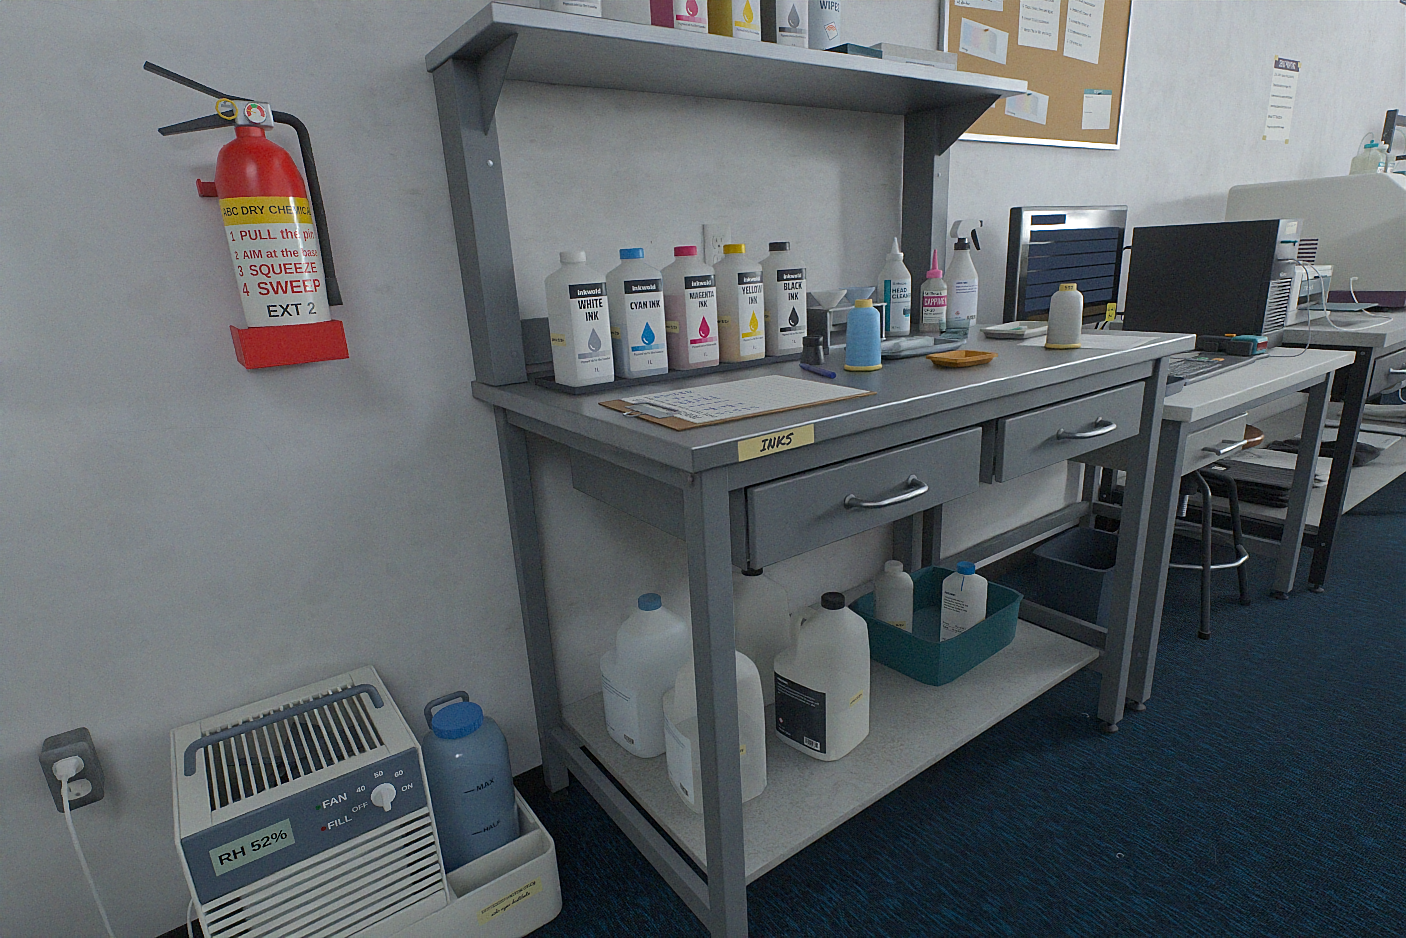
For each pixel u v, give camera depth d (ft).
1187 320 7.258
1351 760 5.220
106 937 3.920
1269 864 4.406
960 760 5.425
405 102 3.920
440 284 4.214
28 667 3.495
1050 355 4.232
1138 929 4.039
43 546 3.434
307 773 3.591
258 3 3.478
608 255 4.778
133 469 3.570
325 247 3.628
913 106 5.611
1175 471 5.267
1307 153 10.925
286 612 4.102
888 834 4.779
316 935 3.449
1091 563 6.983
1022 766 5.330
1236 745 5.431
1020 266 6.196
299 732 3.704
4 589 3.386
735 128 5.134
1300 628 6.955
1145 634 5.672
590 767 4.633
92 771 3.582
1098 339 4.755
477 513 4.627
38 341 3.278
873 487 3.411
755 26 4.283
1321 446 9.971
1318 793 4.934
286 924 3.455
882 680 5.291
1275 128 10.111
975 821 4.848
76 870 3.778
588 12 3.700
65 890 3.768
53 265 3.254
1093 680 6.313
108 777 3.775
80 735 3.590
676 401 3.387
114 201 3.328
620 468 3.845
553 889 4.190
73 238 3.274
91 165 3.259
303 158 3.513
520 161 4.331
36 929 3.730
